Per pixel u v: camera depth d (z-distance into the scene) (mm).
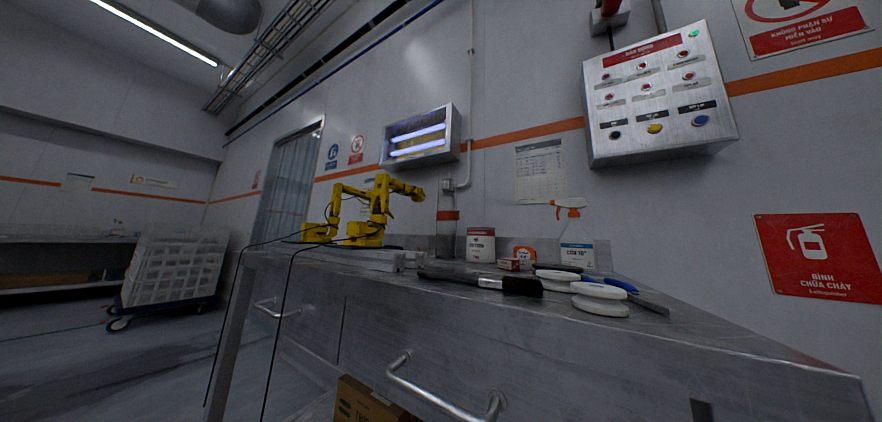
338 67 1902
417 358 282
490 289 303
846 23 535
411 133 1196
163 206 3380
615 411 176
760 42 608
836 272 473
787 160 542
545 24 985
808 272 492
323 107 2081
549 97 904
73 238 2374
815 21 562
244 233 2526
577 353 187
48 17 2492
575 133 820
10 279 2124
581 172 782
